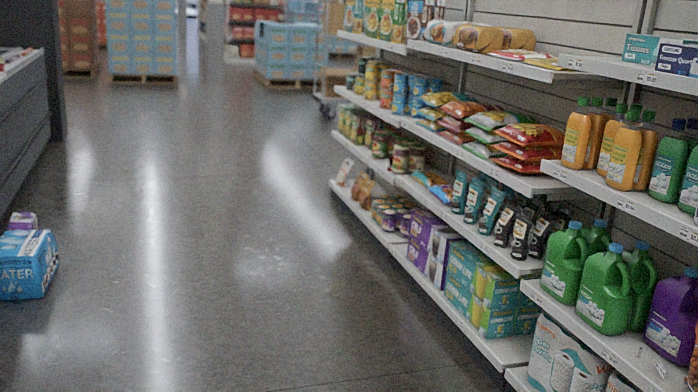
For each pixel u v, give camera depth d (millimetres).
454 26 2713
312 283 3142
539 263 2255
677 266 1921
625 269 1786
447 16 3337
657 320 1749
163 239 3549
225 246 3514
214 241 3572
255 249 3503
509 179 2218
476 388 2371
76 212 3861
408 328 2774
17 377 2232
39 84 4684
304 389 2295
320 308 2897
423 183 3079
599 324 1837
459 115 2634
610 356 1749
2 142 3528
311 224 3940
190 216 3931
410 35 3233
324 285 3129
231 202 4240
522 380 2227
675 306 1685
